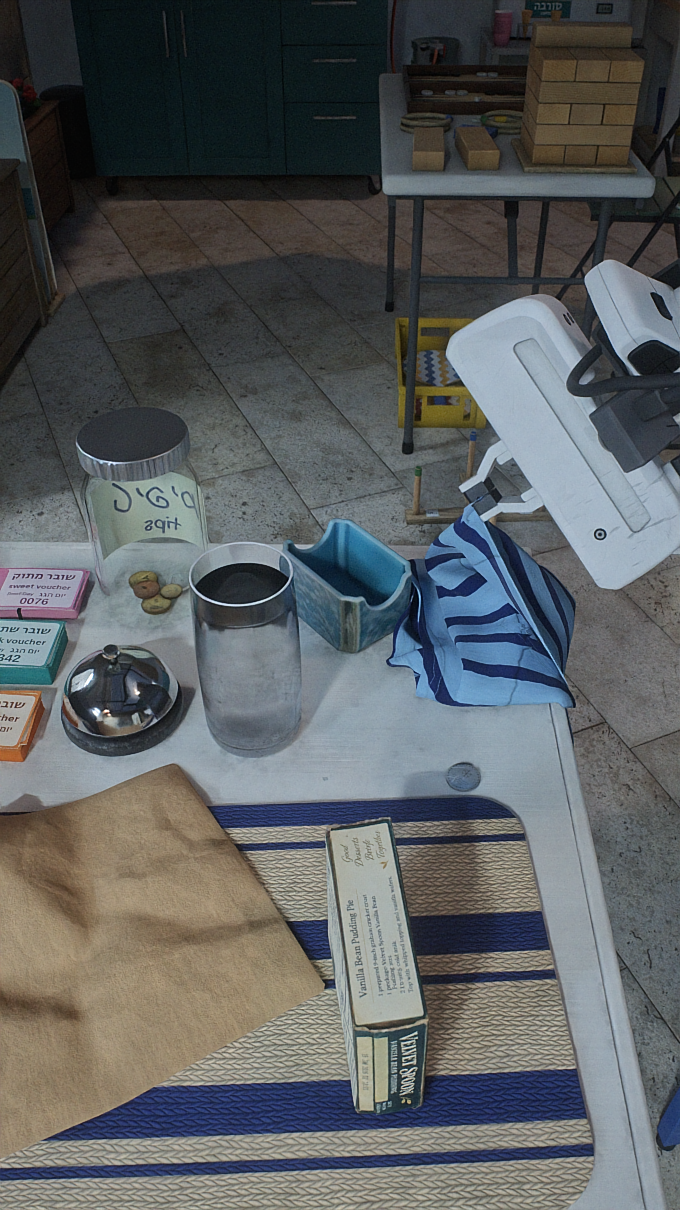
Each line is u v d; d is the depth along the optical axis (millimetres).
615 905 1515
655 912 1504
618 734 1797
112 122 4066
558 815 599
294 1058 478
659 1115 1266
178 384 2895
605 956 525
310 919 539
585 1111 456
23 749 633
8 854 542
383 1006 407
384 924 438
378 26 3799
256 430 2678
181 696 664
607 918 543
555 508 626
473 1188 431
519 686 664
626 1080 472
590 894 555
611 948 528
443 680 678
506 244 3815
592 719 1825
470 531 673
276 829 587
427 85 2638
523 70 2828
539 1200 426
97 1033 486
